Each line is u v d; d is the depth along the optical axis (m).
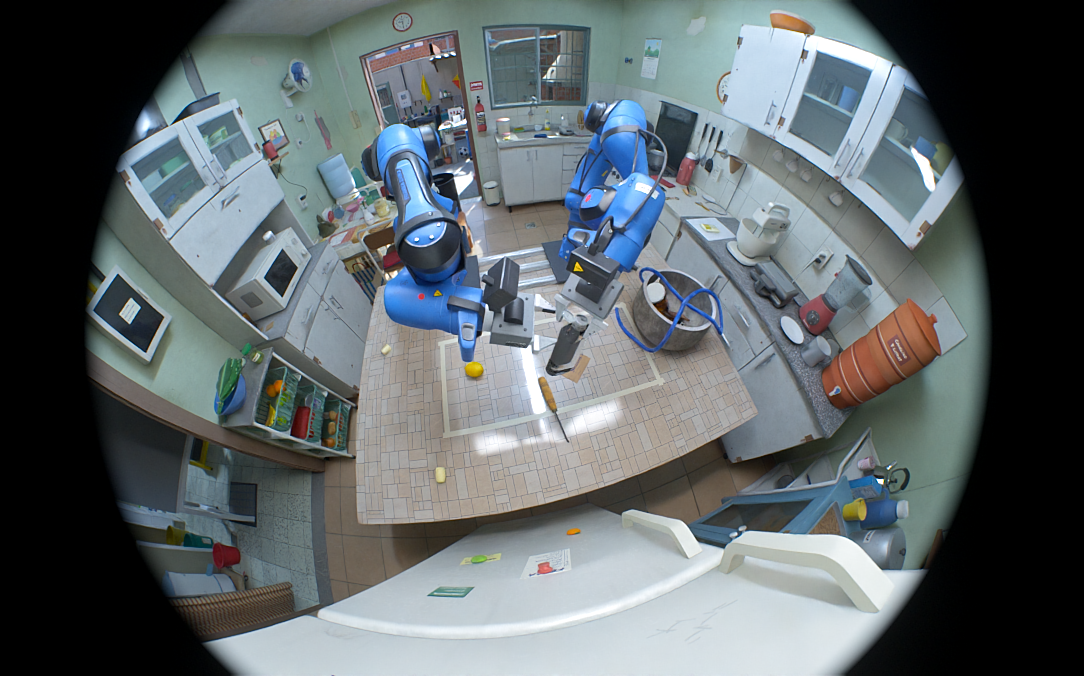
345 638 0.107
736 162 1.040
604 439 0.747
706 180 1.455
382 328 1.008
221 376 0.592
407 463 0.704
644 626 0.127
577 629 0.150
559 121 2.338
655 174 1.716
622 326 0.965
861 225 0.510
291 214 1.007
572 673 0.088
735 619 0.085
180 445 0.522
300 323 0.985
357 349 1.522
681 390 0.823
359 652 0.092
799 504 0.606
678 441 0.724
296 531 0.976
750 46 0.472
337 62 1.130
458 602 0.239
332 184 1.584
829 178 0.552
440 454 0.726
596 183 0.784
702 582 0.160
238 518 0.775
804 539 0.089
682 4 0.731
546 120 2.243
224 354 0.689
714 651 0.065
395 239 0.311
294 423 1.065
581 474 0.690
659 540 0.335
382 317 1.043
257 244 0.936
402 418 0.789
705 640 0.080
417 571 0.379
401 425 0.775
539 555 0.441
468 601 0.243
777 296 0.863
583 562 0.345
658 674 0.066
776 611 0.068
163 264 0.285
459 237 0.345
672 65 1.201
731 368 0.857
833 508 0.380
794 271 0.978
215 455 1.120
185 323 0.460
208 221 0.436
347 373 1.354
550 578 0.303
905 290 0.355
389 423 0.777
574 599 0.217
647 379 0.854
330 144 1.612
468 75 1.721
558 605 0.209
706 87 1.052
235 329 0.689
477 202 3.027
